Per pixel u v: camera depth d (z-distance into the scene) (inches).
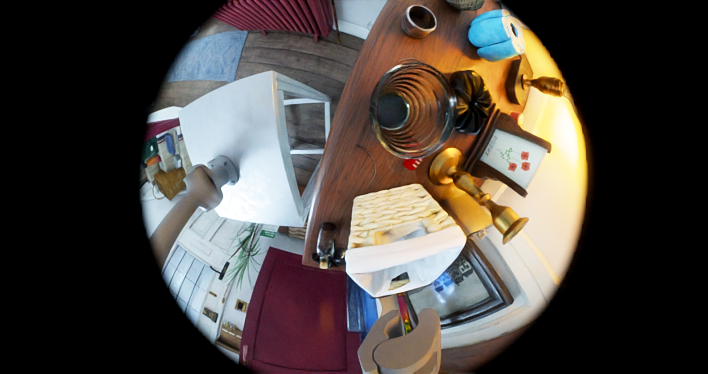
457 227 5.08
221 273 19.77
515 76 4.13
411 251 4.74
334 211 10.35
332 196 9.49
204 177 6.92
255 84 7.07
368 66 5.30
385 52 4.91
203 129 7.56
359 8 14.67
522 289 3.17
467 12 2.62
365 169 8.52
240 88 6.86
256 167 11.01
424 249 4.66
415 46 4.67
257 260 31.37
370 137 7.41
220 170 9.02
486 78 5.29
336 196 9.52
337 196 9.53
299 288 23.73
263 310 15.13
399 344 2.24
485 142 7.32
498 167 6.51
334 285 28.05
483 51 3.67
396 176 9.03
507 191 7.86
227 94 6.74
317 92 20.45
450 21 3.41
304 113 39.21
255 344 7.47
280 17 12.62
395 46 4.72
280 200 13.50
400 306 9.55
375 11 14.81
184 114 5.63
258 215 14.63
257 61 26.03
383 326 3.50
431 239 4.98
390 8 3.42
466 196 10.46
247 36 18.94
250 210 14.07
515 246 5.52
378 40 4.52
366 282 6.57
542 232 3.70
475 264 7.57
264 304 16.40
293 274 26.08
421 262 9.89
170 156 18.35
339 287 28.04
